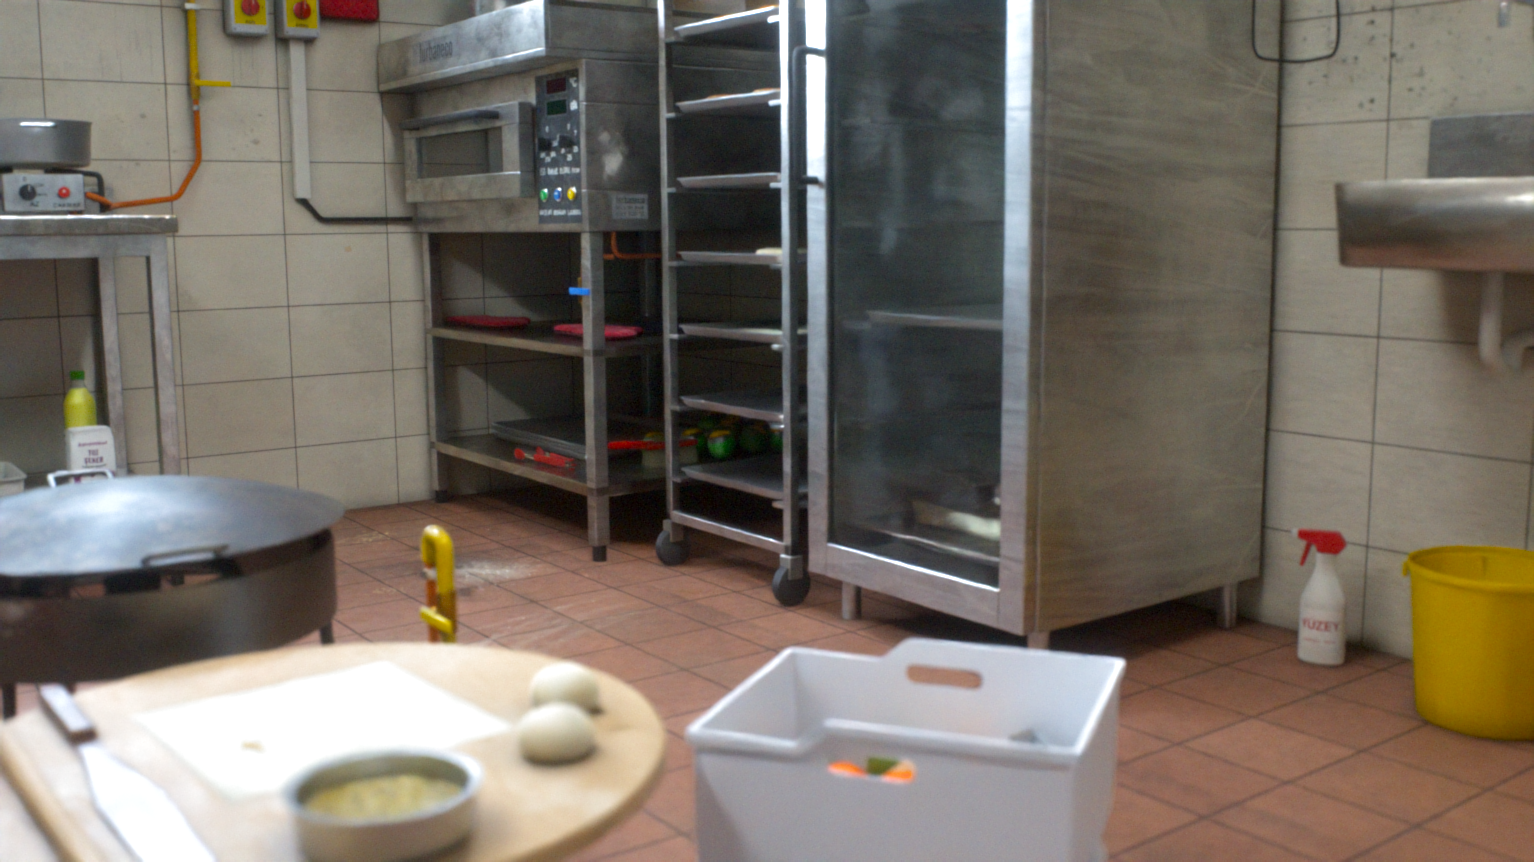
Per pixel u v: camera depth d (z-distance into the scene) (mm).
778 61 3612
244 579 1856
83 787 1317
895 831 1479
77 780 1334
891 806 1476
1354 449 2696
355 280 4072
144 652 1782
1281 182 2770
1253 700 2428
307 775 1230
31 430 3603
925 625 2907
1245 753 2186
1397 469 2628
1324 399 2738
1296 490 2806
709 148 3517
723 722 1630
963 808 1447
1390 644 2669
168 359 3198
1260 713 2363
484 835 1214
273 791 1309
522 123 3484
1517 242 2083
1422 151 2532
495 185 3601
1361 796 2013
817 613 3004
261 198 3888
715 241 4348
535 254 4404
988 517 2726
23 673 1757
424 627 2919
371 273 4098
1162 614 2968
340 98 3988
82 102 3590
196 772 1354
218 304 3850
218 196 3819
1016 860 1434
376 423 4157
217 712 1524
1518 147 2376
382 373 4151
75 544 1783
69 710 1477
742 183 3097
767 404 3359
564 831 1222
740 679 2573
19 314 3557
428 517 4022
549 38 3228
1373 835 1884
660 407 4688
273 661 1705
